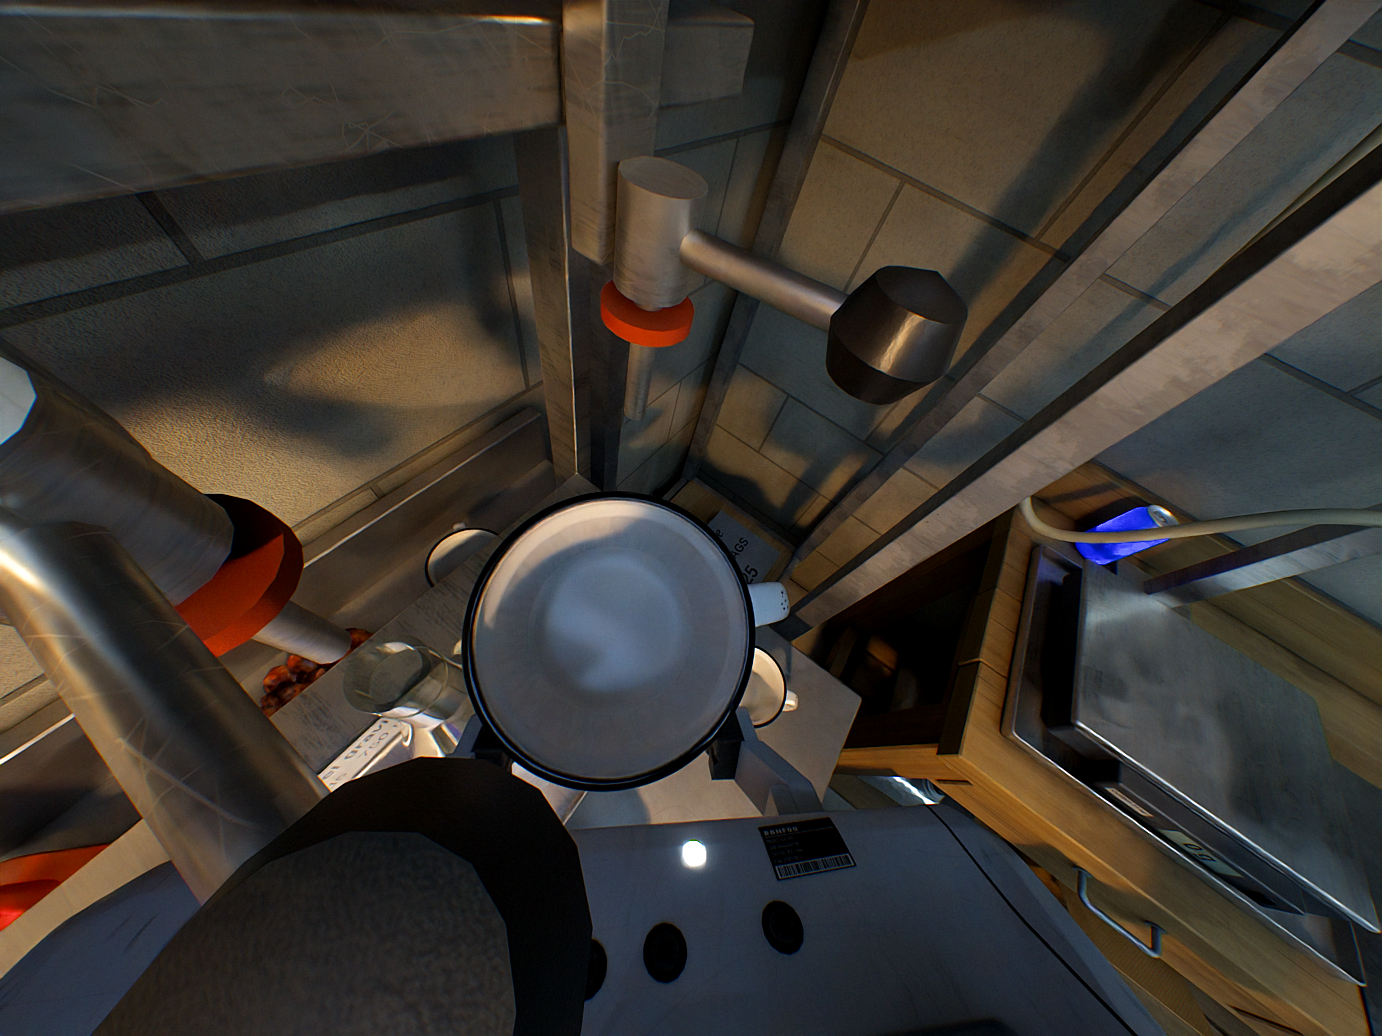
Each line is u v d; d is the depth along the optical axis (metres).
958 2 0.514
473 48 0.084
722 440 1.271
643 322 0.135
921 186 0.641
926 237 0.677
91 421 0.052
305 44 0.066
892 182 0.658
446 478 0.488
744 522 1.301
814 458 1.108
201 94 0.061
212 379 0.282
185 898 0.075
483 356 0.458
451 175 0.326
